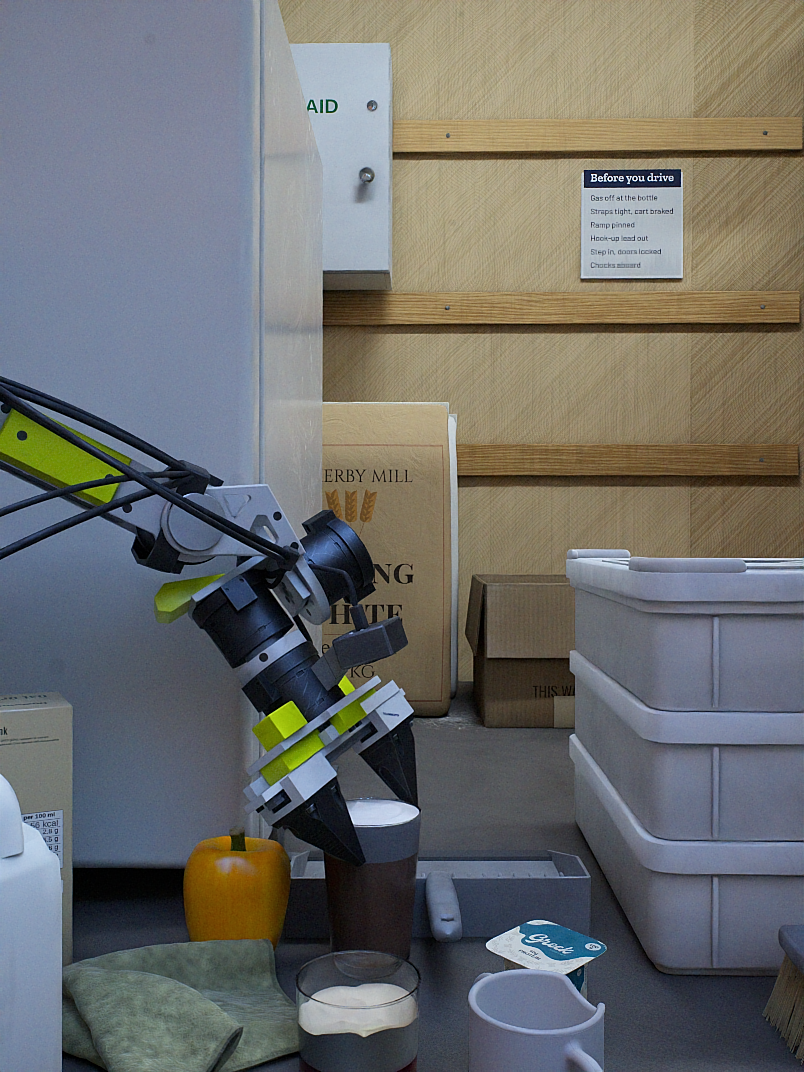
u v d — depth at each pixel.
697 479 2.146
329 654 0.717
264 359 0.887
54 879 0.494
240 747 0.821
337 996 0.608
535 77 2.129
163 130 0.819
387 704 0.776
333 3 2.133
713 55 2.119
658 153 2.130
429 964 0.737
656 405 2.147
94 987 0.609
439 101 2.136
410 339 2.156
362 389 2.161
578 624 1.060
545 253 2.144
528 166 2.137
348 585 0.713
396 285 2.154
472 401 2.156
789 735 0.705
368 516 1.708
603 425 2.150
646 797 0.735
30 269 0.822
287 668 0.714
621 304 2.129
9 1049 0.468
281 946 0.769
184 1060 0.572
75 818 0.823
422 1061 0.602
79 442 0.579
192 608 0.738
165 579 0.821
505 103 2.133
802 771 0.711
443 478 1.715
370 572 0.770
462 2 2.126
